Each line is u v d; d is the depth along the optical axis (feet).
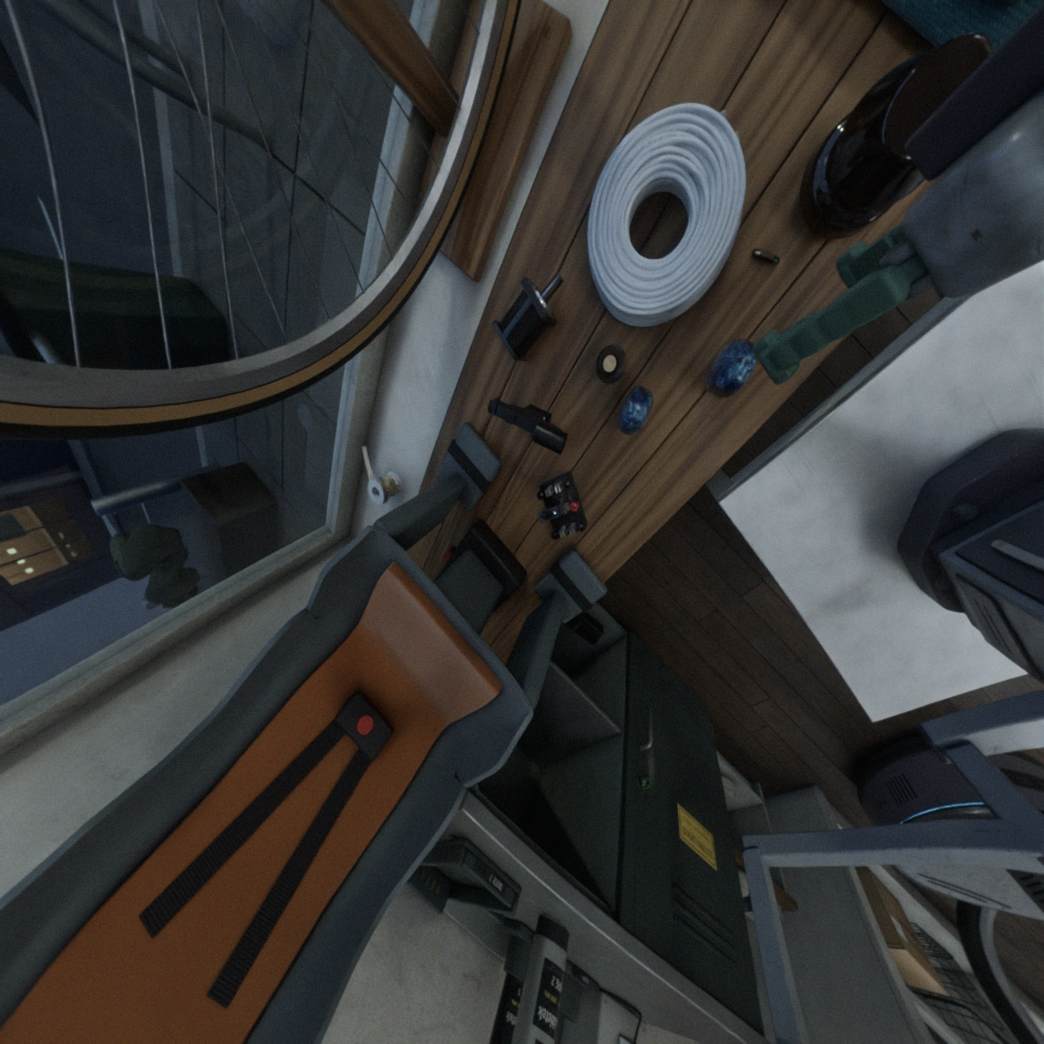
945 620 1.221
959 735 0.815
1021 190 0.259
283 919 0.977
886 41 0.654
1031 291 0.793
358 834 1.229
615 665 3.426
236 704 1.122
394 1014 1.743
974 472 0.939
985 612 0.885
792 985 0.757
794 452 1.273
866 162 0.605
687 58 0.826
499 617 2.238
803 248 0.893
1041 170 0.249
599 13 0.861
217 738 1.075
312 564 2.336
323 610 1.388
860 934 2.451
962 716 0.833
